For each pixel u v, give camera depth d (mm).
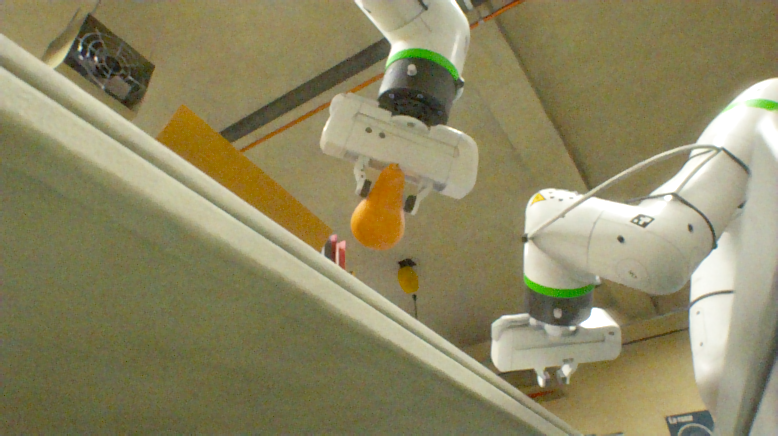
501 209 4654
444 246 5088
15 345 438
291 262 343
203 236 288
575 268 744
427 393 578
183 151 601
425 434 710
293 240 354
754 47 3389
